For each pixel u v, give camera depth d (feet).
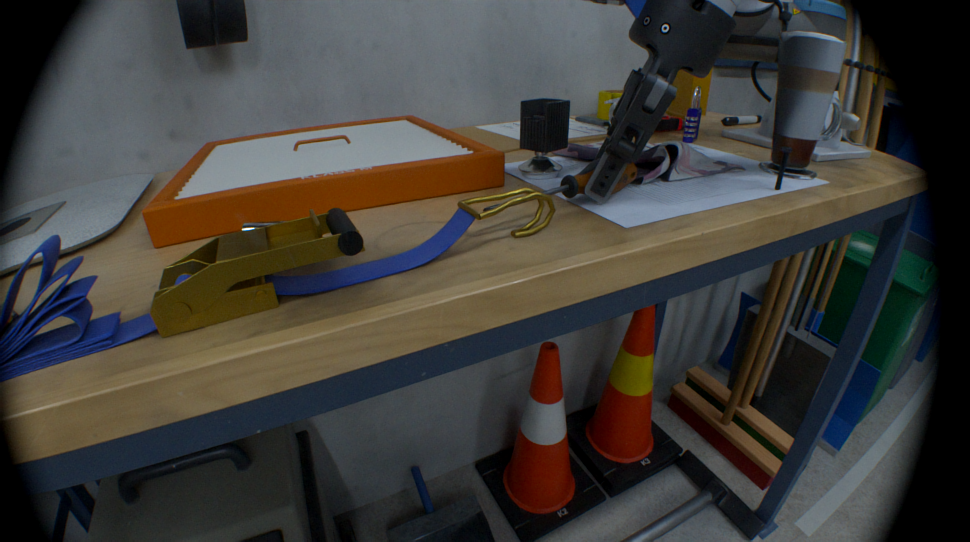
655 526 3.236
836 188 1.393
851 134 2.954
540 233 1.078
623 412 3.684
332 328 0.743
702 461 3.938
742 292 4.604
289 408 0.846
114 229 1.237
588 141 2.087
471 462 4.088
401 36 2.249
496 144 2.022
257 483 2.009
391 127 2.084
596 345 4.110
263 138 2.035
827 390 2.564
